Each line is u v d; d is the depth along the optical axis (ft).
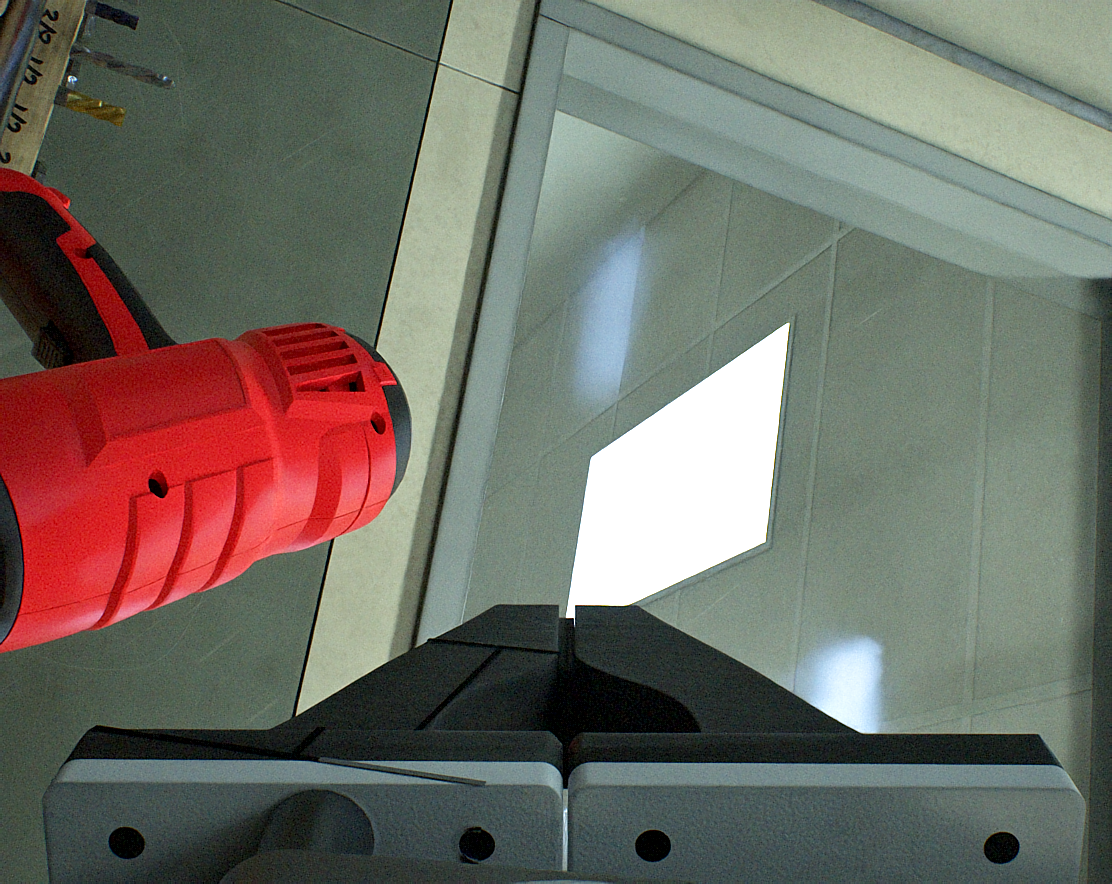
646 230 16.194
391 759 0.432
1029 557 8.722
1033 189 5.297
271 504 1.478
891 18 5.171
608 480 15.023
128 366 1.426
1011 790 0.419
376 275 4.204
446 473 4.109
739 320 13.341
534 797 0.419
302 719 0.535
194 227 4.029
